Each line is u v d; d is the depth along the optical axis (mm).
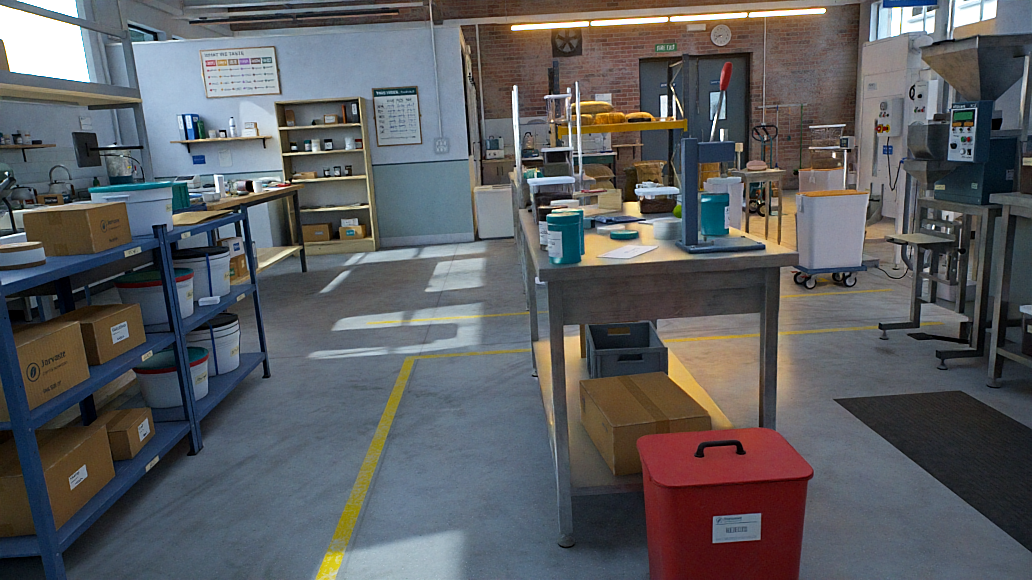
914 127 3563
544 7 12437
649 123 10186
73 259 2358
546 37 12545
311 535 2344
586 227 2728
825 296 5106
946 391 3231
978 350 3499
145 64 8312
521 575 2064
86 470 2355
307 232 8499
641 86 12978
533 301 3678
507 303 5466
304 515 2475
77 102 3445
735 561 1745
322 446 3040
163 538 2379
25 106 6790
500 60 12600
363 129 8245
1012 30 3734
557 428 2108
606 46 12614
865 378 3459
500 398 3478
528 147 12595
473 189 9858
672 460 1803
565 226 1997
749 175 7070
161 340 2810
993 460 2553
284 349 4560
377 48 8366
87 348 2506
